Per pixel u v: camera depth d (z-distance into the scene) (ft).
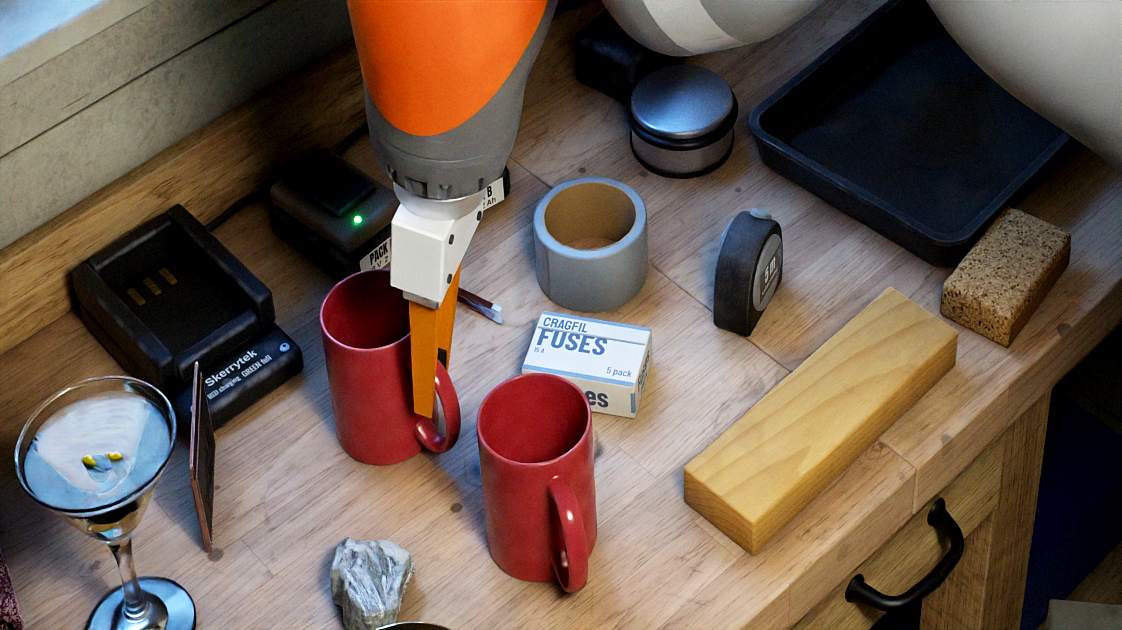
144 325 4.780
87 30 4.578
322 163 5.188
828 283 4.985
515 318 4.965
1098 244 5.027
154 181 5.123
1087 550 6.968
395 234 4.055
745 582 4.293
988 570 5.342
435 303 4.181
